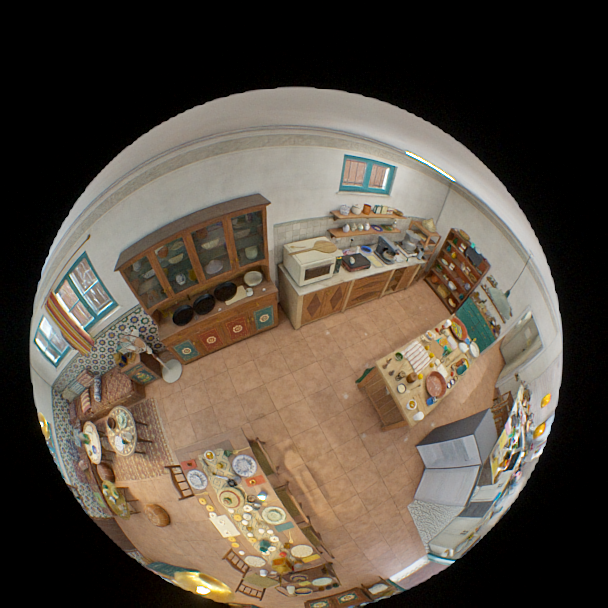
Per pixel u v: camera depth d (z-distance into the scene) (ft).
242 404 9.086
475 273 8.952
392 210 7.639
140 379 8.250
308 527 5.497
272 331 10.768
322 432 8.684
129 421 6.463
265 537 4.522
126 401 7.995
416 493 6.783
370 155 4.630
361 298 11.094
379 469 7.866
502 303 3.298
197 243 5.387
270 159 4.204
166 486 6.785
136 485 6.311
